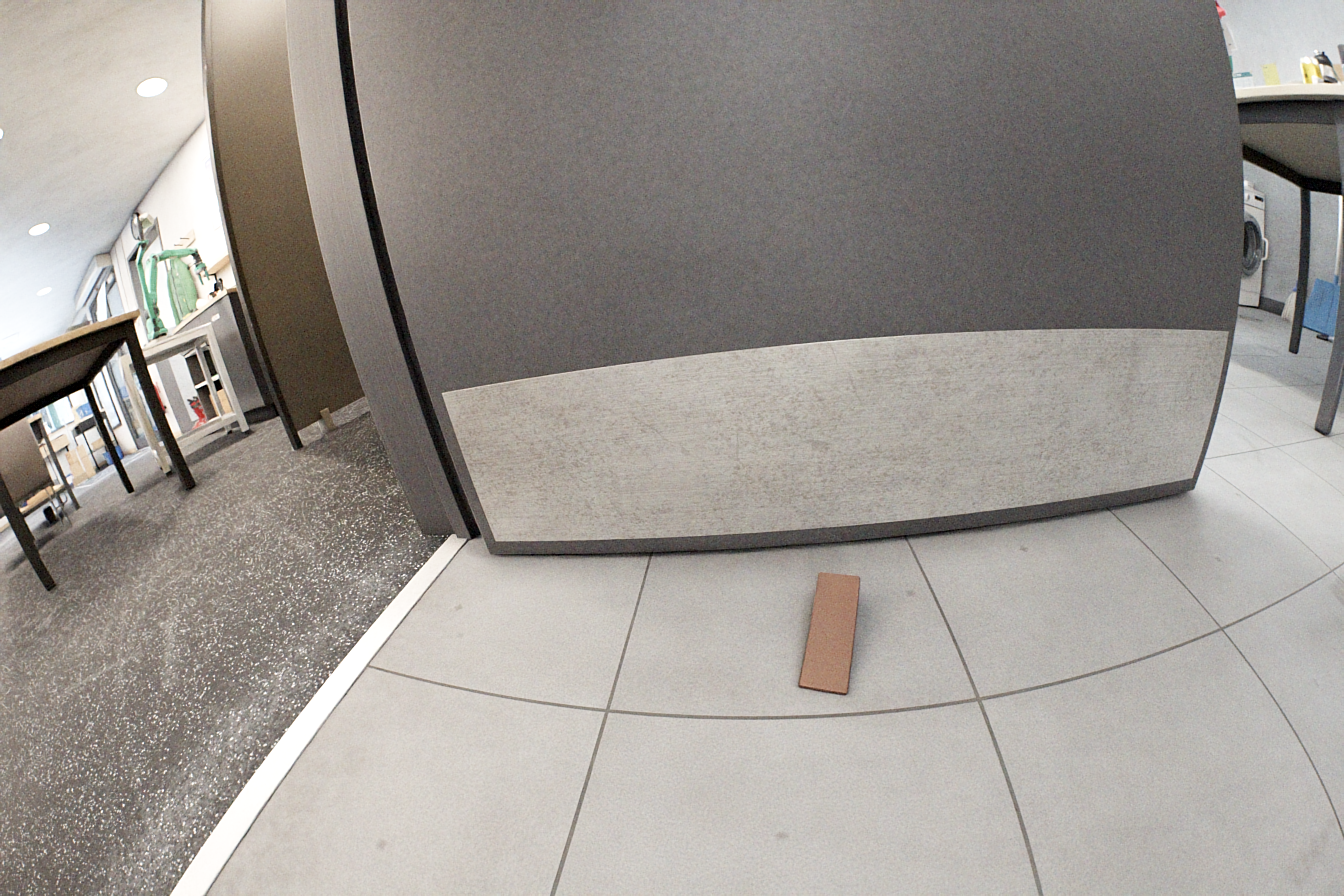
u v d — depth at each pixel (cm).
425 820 23.5
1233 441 37.2
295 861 18.7
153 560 67.9
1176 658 19.0
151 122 140.9
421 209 36.1
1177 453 31.5
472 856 21.2
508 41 28.2
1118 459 34.0
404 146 33.4
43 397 94.6
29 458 93.8
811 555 44.8
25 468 90.9
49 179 98.3
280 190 117.1
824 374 37.2
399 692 35.2
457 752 29.1
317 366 142.1
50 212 124.2
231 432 226.4
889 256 31.8
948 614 33.0
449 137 32.7
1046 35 19.2
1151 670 19.7
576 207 34.4
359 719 32.1
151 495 128.3
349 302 47.6
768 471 42.3
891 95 25.9
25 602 50.9
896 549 42.5
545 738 30.1
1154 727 16.0
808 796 22.7
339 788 25.3
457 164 33.8
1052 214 26.6
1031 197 26.5
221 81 79.9
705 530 46.6
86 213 166.3
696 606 41.3
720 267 34.9
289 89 109.2
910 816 19.4
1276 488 25.0
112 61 71.9
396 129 32.7
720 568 45.9
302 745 28.6
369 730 31.0
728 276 35.1
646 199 33.3
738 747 27.2
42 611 47.2
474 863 20.8
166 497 118.1
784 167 30.4
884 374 36.1
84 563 72.2
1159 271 25.0
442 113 31.7
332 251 44.8
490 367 42.4
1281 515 21.6
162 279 303.4
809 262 33.4
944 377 35.1
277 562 60.8
